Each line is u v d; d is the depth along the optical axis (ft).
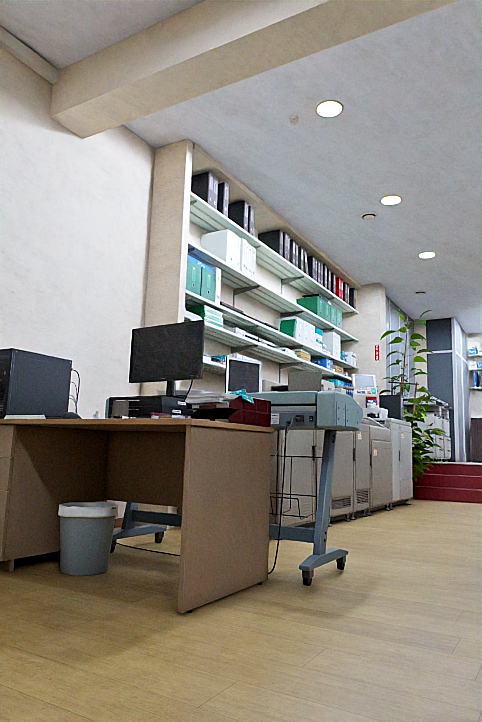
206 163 16.496
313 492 14.403
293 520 13.224
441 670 5.223
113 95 11.896
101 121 12.865
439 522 17.176
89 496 10.157
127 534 10.861
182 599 6.704
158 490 9.867
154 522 10.725
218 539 7.439
